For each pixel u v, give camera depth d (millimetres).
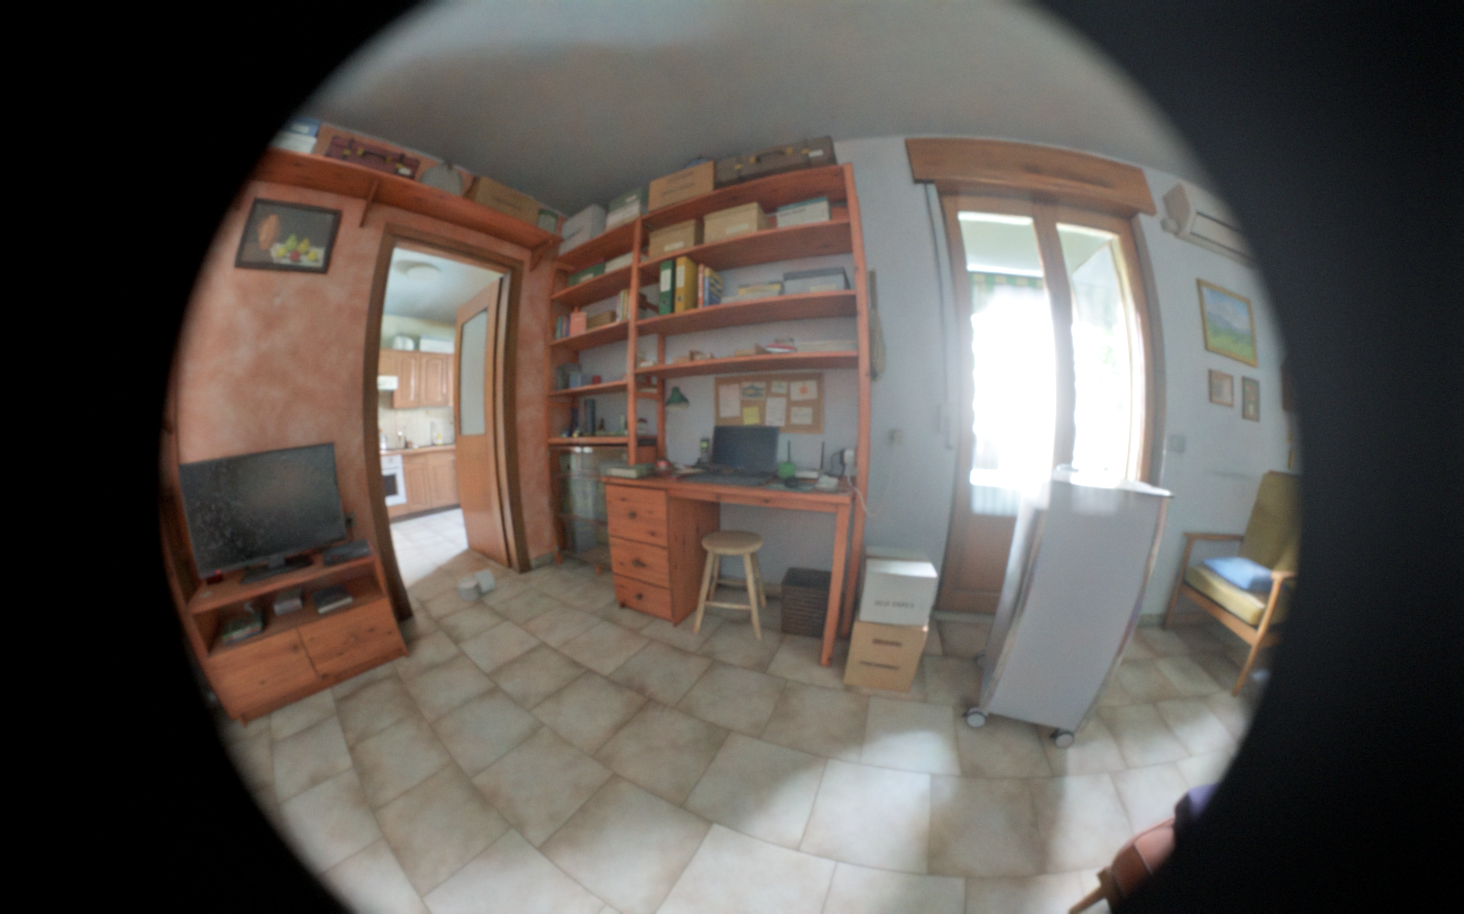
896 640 1044
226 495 367
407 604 1291
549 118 997
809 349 1375
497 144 1060
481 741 733
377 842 258
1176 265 591
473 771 614
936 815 536
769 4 481
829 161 1091
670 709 1034
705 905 379
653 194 1498
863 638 1095
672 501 1499
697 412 1948
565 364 2026
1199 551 740
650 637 1483
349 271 807
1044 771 533
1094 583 572
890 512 1576
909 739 827
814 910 354
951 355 1336
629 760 795
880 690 1084
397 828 329
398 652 979
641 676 1203
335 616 713
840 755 812
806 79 881
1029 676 690
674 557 1540
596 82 837
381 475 1178
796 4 470
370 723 601
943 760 711
